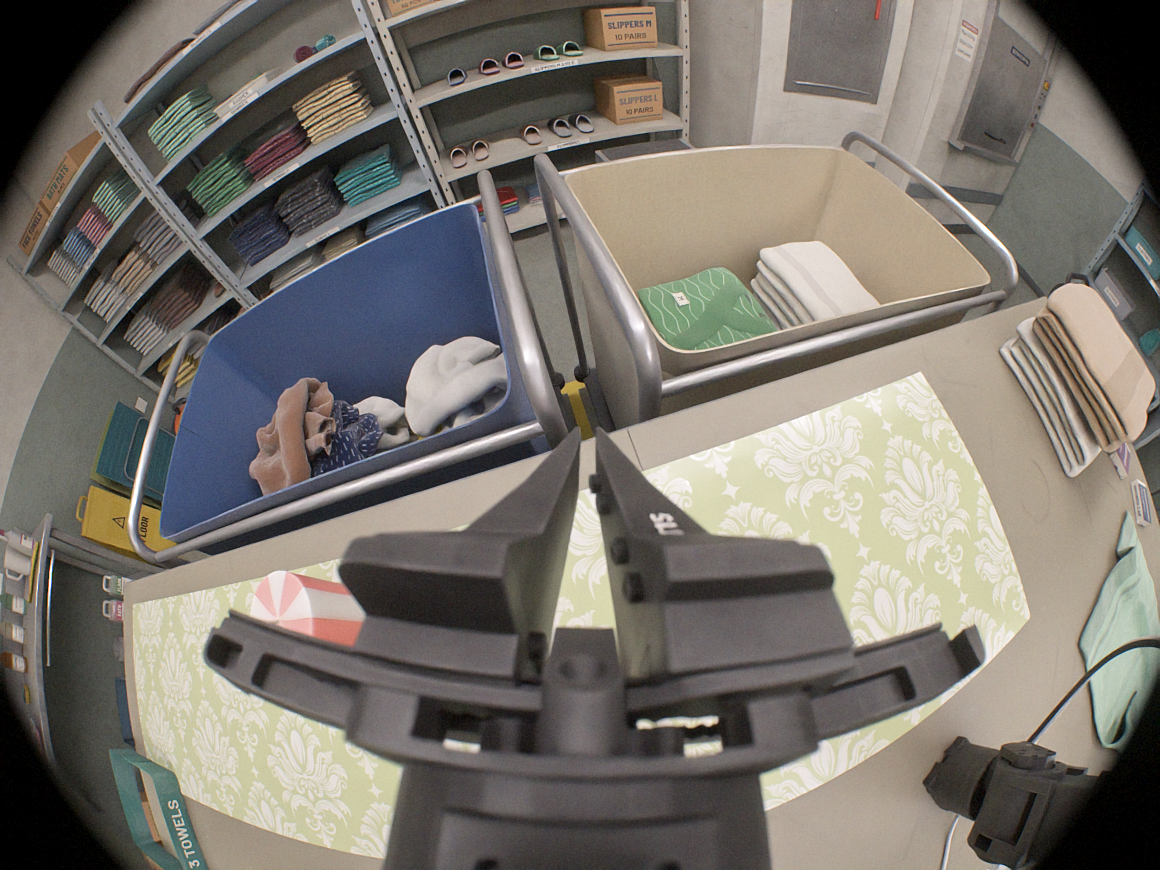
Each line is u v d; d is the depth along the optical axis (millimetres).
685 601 50
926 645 54
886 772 163
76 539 619
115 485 1107
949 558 226
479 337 932
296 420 642
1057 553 186
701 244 832
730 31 903
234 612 61
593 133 1382
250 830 171
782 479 286
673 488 297
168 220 884
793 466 289
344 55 939
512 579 55
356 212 1387
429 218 613
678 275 911
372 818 195
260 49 700
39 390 616
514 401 416
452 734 62
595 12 934
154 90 417
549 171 506
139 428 1283
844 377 319
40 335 593
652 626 57
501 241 430
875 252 680
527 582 65
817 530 263
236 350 670
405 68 1119
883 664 53
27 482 505
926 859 99
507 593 51
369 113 1118
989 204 1307
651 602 59
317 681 56
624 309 351
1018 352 270
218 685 253
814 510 271
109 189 601
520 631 60
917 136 1011
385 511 324
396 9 719
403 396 1034
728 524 278
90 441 991
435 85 1163
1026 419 257
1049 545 194
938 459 265
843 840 143
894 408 295
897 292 663
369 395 984
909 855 110
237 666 50
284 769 213
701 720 218
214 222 1041
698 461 304
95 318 1022
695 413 324
